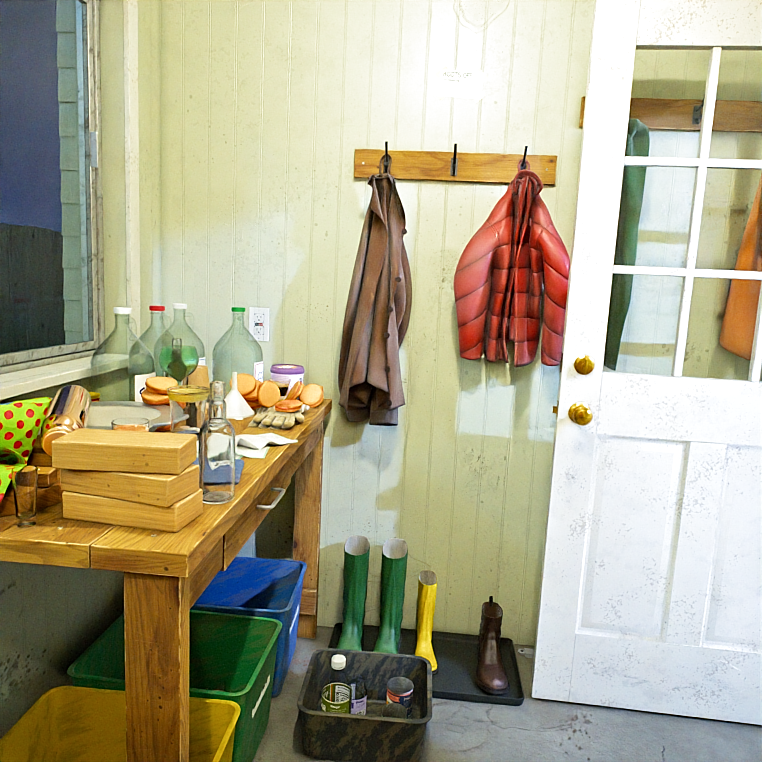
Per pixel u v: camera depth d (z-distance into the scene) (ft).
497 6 6.448
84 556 3.036
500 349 6.770
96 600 6.161
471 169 6.642
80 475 3.275
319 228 6.928
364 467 7.283
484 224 6.349
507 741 5.829
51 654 5.454
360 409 6.960
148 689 3.195
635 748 5.822
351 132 6.751
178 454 3.187
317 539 7.154
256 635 5.885
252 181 6.915
